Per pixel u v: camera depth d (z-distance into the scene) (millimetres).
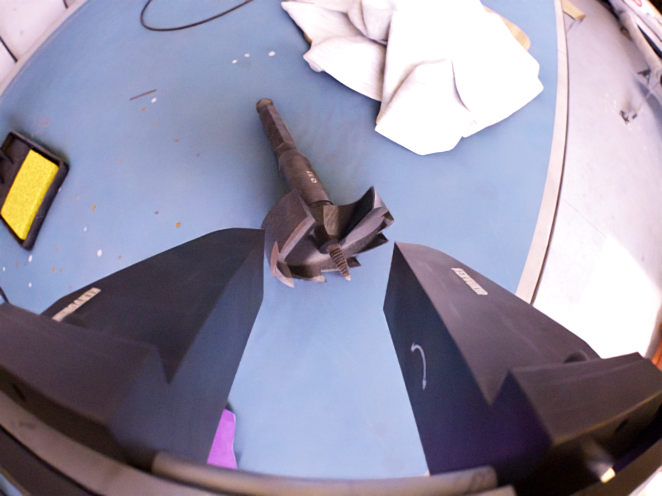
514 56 197
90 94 195
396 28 156
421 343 66
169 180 176
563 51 245
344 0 205
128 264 162
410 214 177
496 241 175
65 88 199
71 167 176
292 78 199
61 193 171
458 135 172
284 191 177
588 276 1083
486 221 178
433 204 179
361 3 182
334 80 200
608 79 1521
